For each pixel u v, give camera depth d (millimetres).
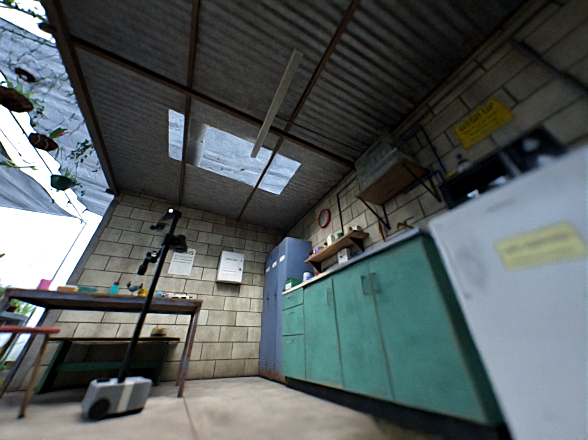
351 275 1601
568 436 559
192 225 3610
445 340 955
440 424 949
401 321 1162
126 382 1332
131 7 1620
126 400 1290
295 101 2138
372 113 2199
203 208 3870
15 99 2210
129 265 2954
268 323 2998
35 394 1919
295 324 2174
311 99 2119
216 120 2371
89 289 2071
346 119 2265
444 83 1843
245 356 3021
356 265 1606
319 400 1591
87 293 1785
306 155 2692
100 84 2122
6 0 2168
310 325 1930
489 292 771
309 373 1779
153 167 3058
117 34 1774
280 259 3154
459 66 1754
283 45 1758
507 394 673
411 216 1829
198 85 2071
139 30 1740
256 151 2441
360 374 1321
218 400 1627
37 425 1136
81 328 2461
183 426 1097
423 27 1609
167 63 1925
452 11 1527
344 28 1593
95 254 2851
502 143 1360
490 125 1440
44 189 4587
